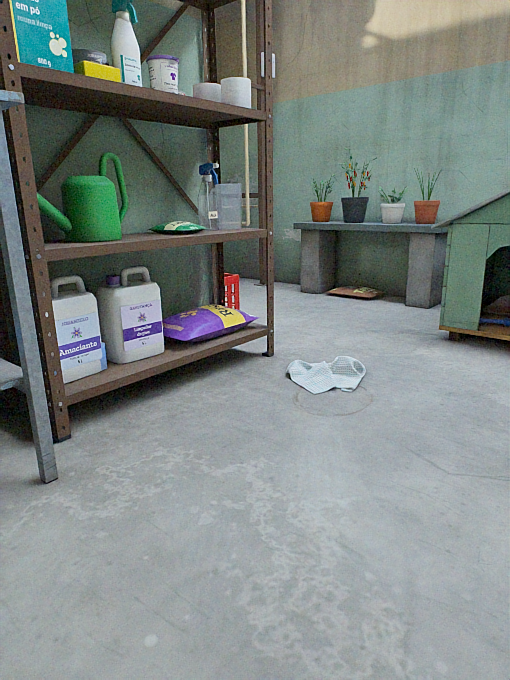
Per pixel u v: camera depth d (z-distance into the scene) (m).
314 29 2.959
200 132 1.833
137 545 0.865
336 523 0.914
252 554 0.838
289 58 3.116
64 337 1.290
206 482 1.055
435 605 0.727
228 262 3.893
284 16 3.071
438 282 2.691
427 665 0.634
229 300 2.390
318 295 3.076
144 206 1.695
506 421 1.315
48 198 1.428
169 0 1.630
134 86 1.234
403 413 1.375
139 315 1.472
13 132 1.029
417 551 0.838
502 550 0.837
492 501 0.972
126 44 1.260
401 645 0.663
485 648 0.656
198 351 1.584
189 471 1.099
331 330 2.254
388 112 2.781
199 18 1.738
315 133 3.117
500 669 0.627
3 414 1.415
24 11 1.026
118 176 1.402
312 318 2.486
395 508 0.955
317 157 3.148
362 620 0.703
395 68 2.699
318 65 2.996
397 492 1.007
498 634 0.677
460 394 1.499
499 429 1.270
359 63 2.825
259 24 3.000
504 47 2.343
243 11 2.826
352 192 2.865
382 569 0.799
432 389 1.542
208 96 1.650
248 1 3.218
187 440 1.242
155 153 1.692
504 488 1.014
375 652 0.654
